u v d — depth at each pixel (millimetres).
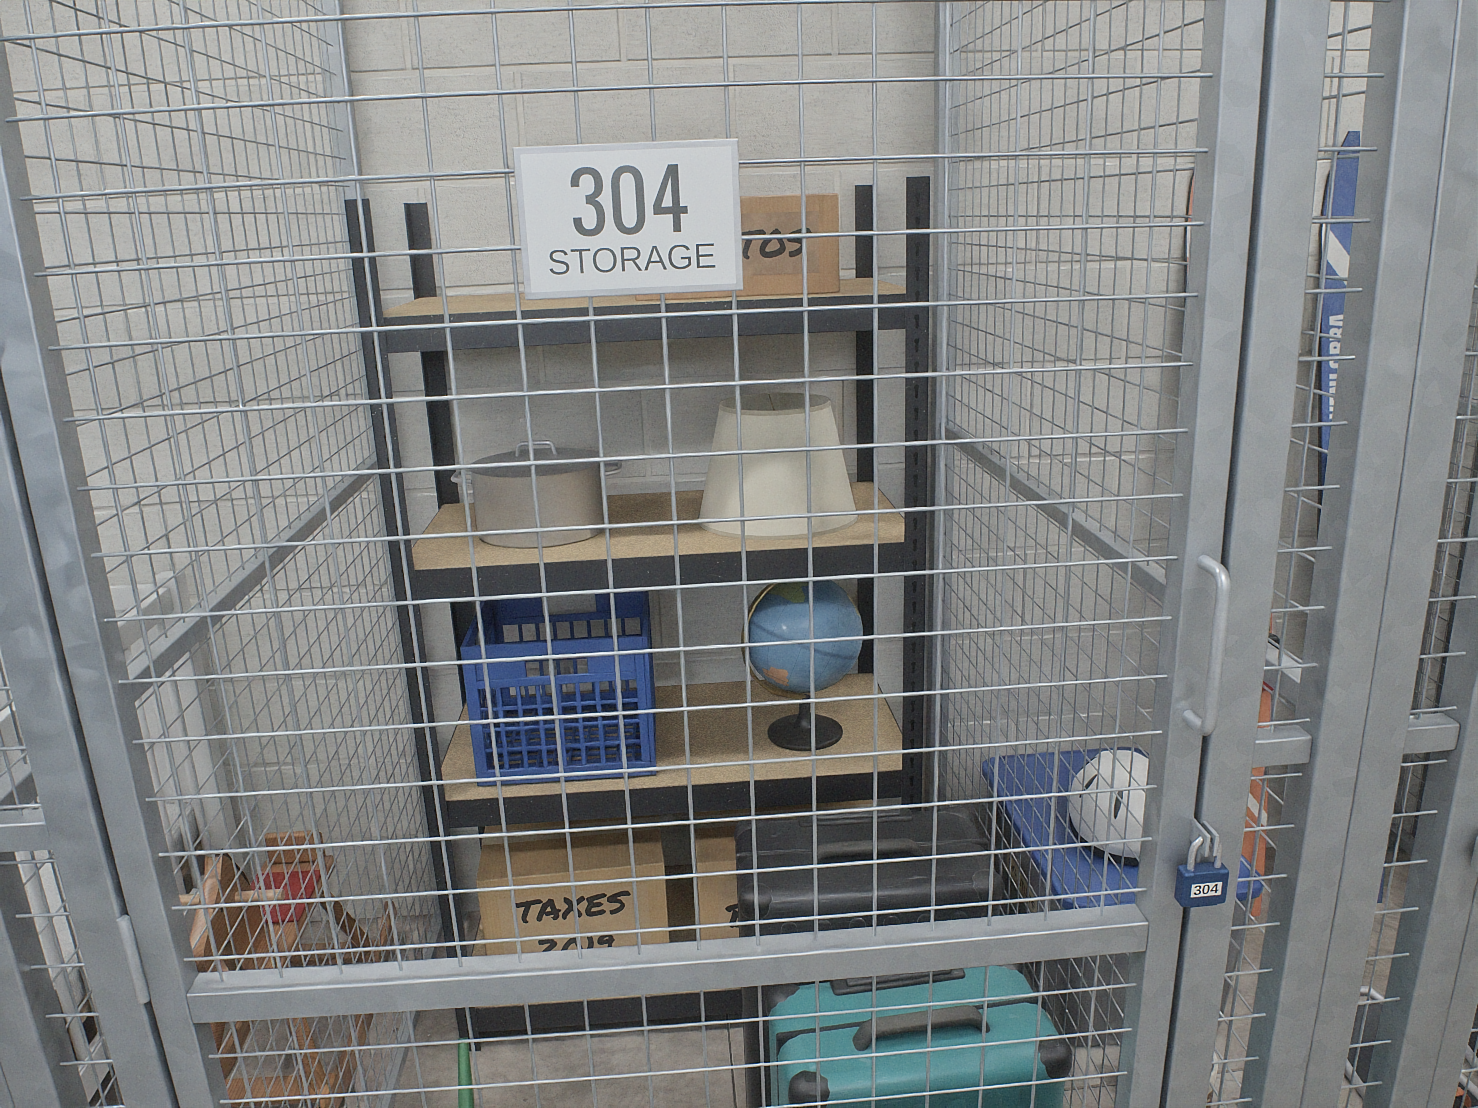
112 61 689
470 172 724
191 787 2255
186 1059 898
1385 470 817
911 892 1624
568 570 1863
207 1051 912
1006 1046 1378
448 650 2381
